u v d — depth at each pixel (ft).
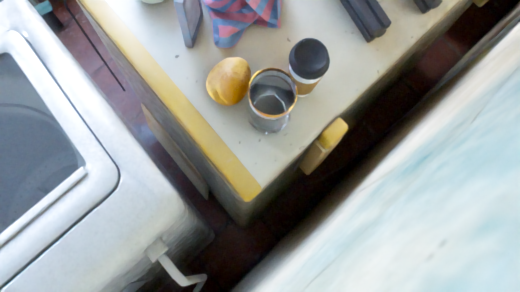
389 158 2.161
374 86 2.779
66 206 1.749
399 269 0.596
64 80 1.995
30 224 1.729
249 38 2.306
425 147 1.409
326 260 1.159
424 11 2.344
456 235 0.526
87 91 1.963
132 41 2.285
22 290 1.655
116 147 1.840
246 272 4.747
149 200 1.785
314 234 2.070
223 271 4.746
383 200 1.215
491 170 0.627
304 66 1.880
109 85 5.417
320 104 2.197
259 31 2.320
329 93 2.217
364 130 5.280
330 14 2.361
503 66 1.492
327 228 1.816
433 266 0.504
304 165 2.810
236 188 2.073
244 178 2.069
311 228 2.541
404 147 1.994
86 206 1.746
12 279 1.698
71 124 1.892
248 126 2.154
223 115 2.169
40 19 2.314
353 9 2.312
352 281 0.751
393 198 1.108
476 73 2.106
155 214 1.788
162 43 2.288
